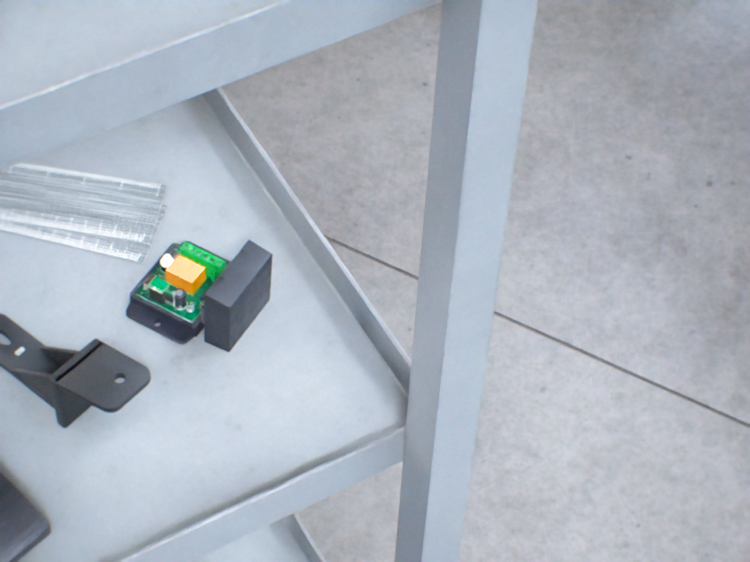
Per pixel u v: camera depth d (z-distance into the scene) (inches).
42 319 46.46
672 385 94.91
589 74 107.79
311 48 31.62
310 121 104.98
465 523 89.74
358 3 31.39
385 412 45.11
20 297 46.85
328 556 88.45
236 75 31.13
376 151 103.78
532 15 32.07
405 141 104.29
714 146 104.74
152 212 48.51
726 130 105.49
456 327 38.62
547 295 98.12
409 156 103.63
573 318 97.27
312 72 107.24
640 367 95.53
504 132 34.26
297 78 106.93
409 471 44.31
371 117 105.29
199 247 47.81
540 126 105.26
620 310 97.67
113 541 42.77
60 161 49.57
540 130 105.08
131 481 43.74
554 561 88.64
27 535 41.78
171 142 50.09
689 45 109.43
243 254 45.31
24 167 49.30
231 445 44.42
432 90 106.67
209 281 46.84
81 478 43.75
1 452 44.11
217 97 49.89
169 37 31.50
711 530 89.91
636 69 108.14
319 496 43.63
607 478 91.49
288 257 47.86
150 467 43.99
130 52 31.27
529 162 103.63
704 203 102.22
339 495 90.47
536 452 92.27
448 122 34.25
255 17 30.32
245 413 44.97
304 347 46.19
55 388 43.23
